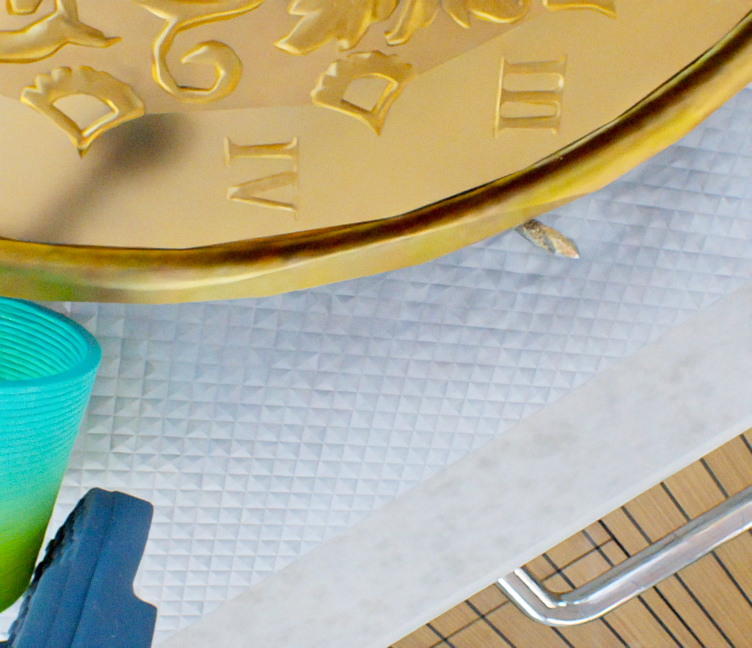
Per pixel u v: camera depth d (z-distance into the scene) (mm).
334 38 122
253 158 127
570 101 133
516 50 128
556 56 130
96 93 117
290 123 126
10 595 139
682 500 1047
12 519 128
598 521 1039
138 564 134
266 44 120
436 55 126
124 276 128
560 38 129
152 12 115
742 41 134
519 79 130
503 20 125
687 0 130
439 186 135
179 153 124
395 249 136
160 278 130
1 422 118
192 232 130
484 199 136
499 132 133
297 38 120
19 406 118
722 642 1178
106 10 114
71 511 154
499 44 127
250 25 119
